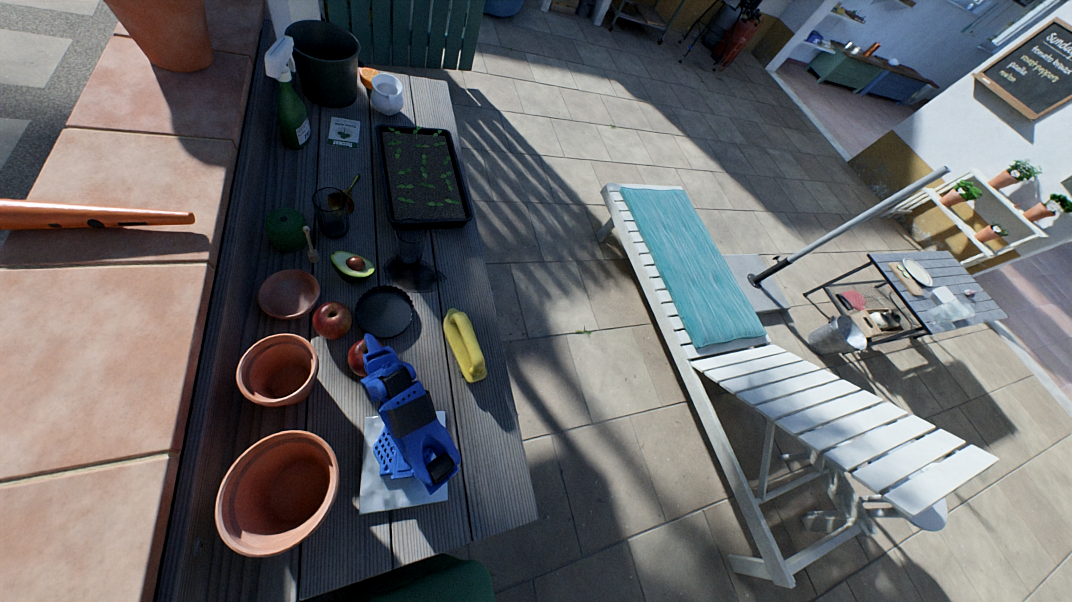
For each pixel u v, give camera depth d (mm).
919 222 3821
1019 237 3234
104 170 575
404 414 457
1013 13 5922
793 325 2492
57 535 373
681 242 2006
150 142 624
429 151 966
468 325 699
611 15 4390
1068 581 2099
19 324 448
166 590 410
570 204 2407
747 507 1431
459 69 2653
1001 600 1889
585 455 1590
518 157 2479
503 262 1984
